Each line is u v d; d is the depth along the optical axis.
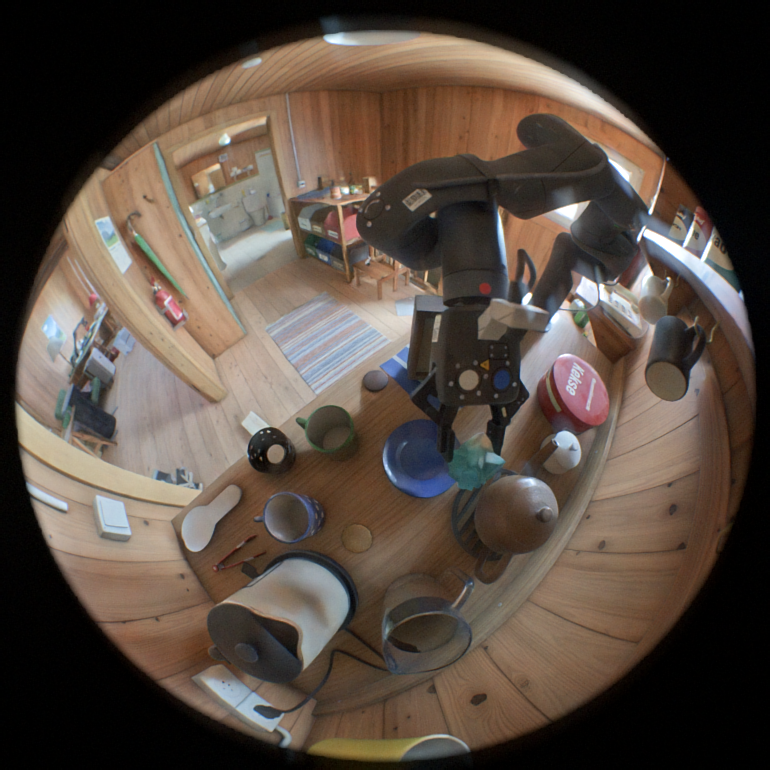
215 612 0.107
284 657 0.093
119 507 0.166
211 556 0.296
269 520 0.280
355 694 0.142
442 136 1.174
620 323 0.445
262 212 3.237
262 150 2.245
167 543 0.259
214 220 2.915
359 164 1.775
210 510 0.338
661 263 0.169
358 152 1.610
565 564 0.219
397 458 0.401
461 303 0.218
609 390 0.466
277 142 1.013
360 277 2.146
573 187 0.102
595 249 0.255
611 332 0.488
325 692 0.146
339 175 1.784
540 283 0.479
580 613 0.109
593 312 0.513
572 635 0.085
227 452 1.288
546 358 0.521
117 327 1.988
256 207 3.165
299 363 1.615
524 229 1.512
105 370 1.444
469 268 0.182
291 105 0.657
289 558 0.298
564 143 0.067
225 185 2.435
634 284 0.594
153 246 0.667
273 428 0.376
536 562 0.274
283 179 1.442
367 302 1.938
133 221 0.410
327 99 0.747
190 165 1.429
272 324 1.837
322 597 0.208
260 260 2.546
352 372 0.500
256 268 2.430
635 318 0.409
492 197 0.136
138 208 0.376
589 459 0.373
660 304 0.174
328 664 0.199
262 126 1.324
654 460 0.174
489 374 0.212
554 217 1.185
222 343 1.655
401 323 1.800
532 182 0.119
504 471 0.373
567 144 0.065
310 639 0.130
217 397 1.437
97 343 1.327
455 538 0.336
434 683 0.135
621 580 0.095
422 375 0.474
